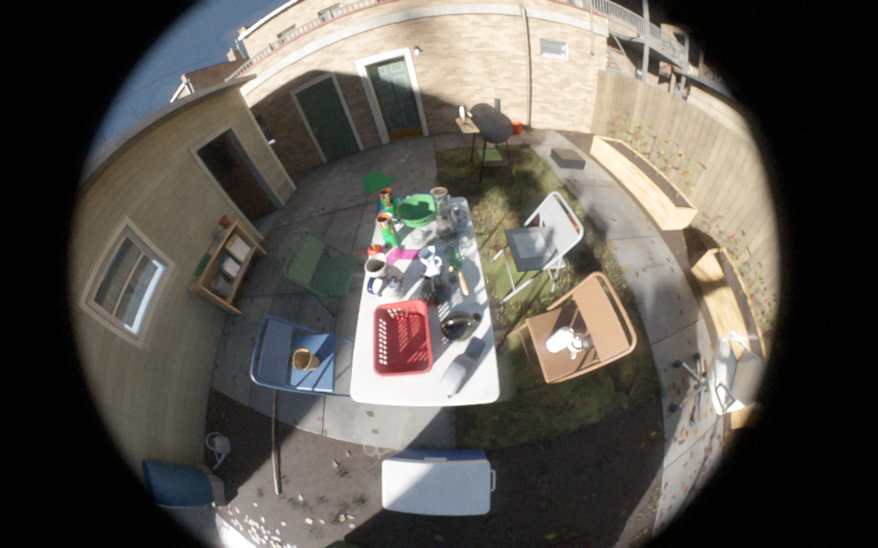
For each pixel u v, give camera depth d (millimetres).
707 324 776
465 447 1055
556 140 3260
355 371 808
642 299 1269
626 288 1386
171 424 713
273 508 699
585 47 1688
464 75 2912
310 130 3755
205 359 1609
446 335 804
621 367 1045
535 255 1310
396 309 859
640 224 1723
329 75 2730
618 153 2075
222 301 1852
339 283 1501
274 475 929
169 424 685
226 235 1964
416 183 2897
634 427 726
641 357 1013
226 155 2310
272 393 1462
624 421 797
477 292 921
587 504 495
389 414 1279
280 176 3438
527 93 2990
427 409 1264
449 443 1090
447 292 911
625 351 596
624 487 440
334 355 1175
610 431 803
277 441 1171
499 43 2199
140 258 864
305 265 1375
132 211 666
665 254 1404
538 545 381
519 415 1104
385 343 863
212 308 1913
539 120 3546
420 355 804
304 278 1341
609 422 849
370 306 986
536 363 1290
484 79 2943
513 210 2215
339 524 694
